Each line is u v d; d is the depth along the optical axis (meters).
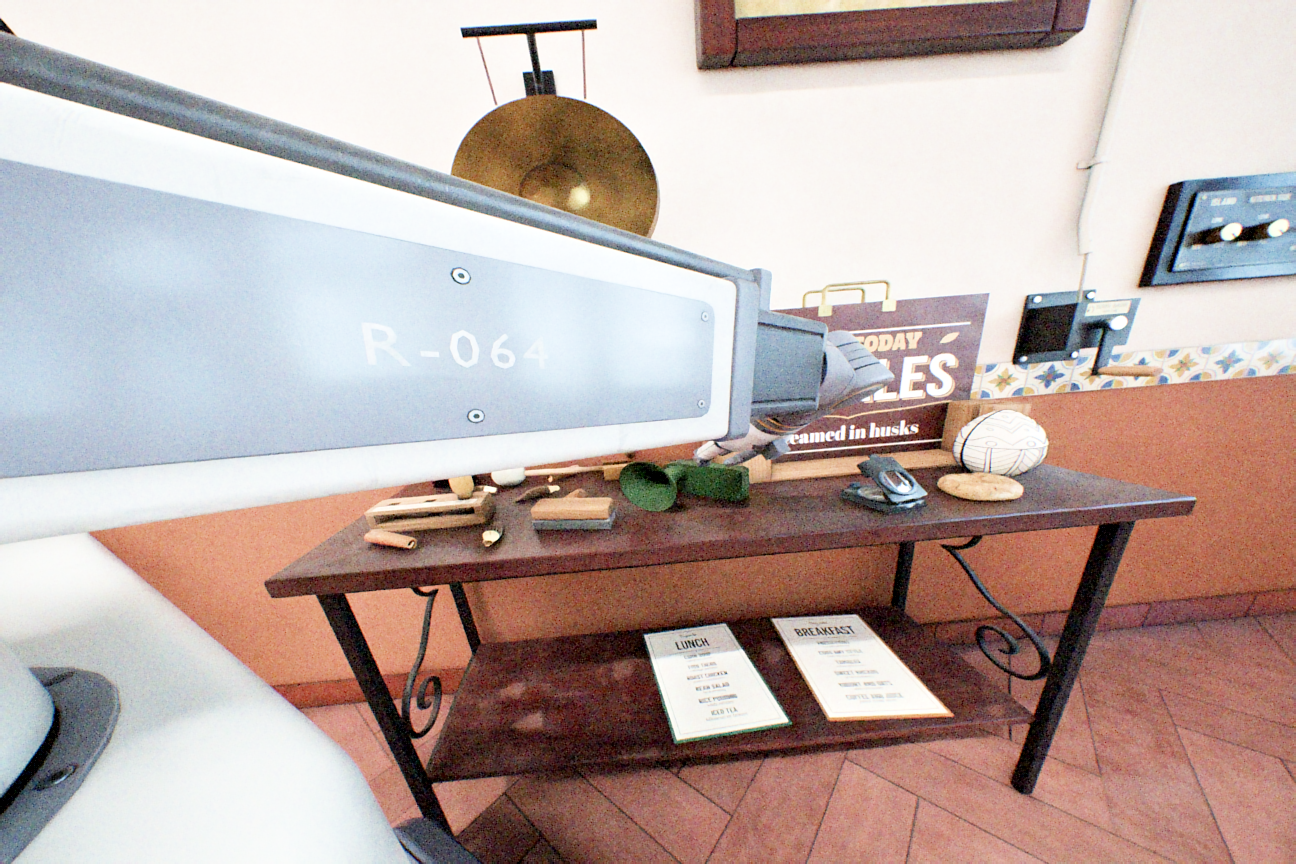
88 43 0.618
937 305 0.695
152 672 0.122
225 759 0.091
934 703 0.743
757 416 0.205
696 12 0.625
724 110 0.686
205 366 0.069
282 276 0.073
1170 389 0.907
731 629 0.987
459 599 0.952
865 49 0.646
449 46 0.640
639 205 0.617
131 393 0.065
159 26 0.615
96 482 0.065
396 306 0.086
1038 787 0.766
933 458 0.734
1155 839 0.676
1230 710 0.885
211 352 0.070
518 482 0.783
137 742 0.098
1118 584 1.101
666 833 0.740
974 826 0.714
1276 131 0.738
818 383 0.242
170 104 0.084
